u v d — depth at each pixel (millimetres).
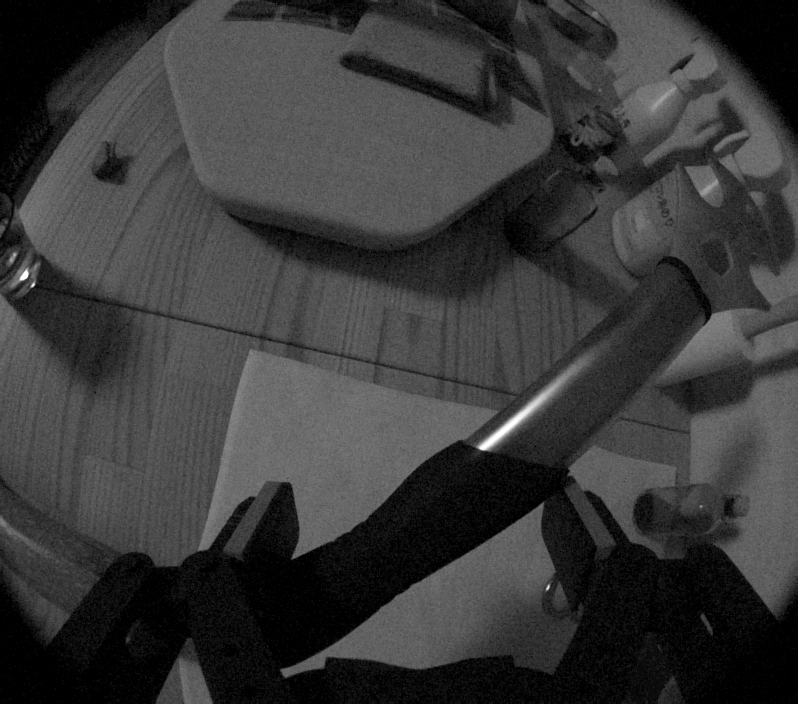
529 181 323
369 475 216
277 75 222
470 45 282
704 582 57
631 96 321
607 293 322
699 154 343
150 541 167
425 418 235
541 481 98
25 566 103
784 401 232
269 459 200
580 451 102
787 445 220
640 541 275
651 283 105
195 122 193
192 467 185
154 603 66
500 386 259
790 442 217
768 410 247
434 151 248
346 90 238
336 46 249
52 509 147
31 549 108
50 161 180
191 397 193
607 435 284
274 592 93
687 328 102
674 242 109
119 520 163
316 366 221
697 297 102
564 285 303
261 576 86
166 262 203
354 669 53
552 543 105
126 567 66
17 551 104
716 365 252
